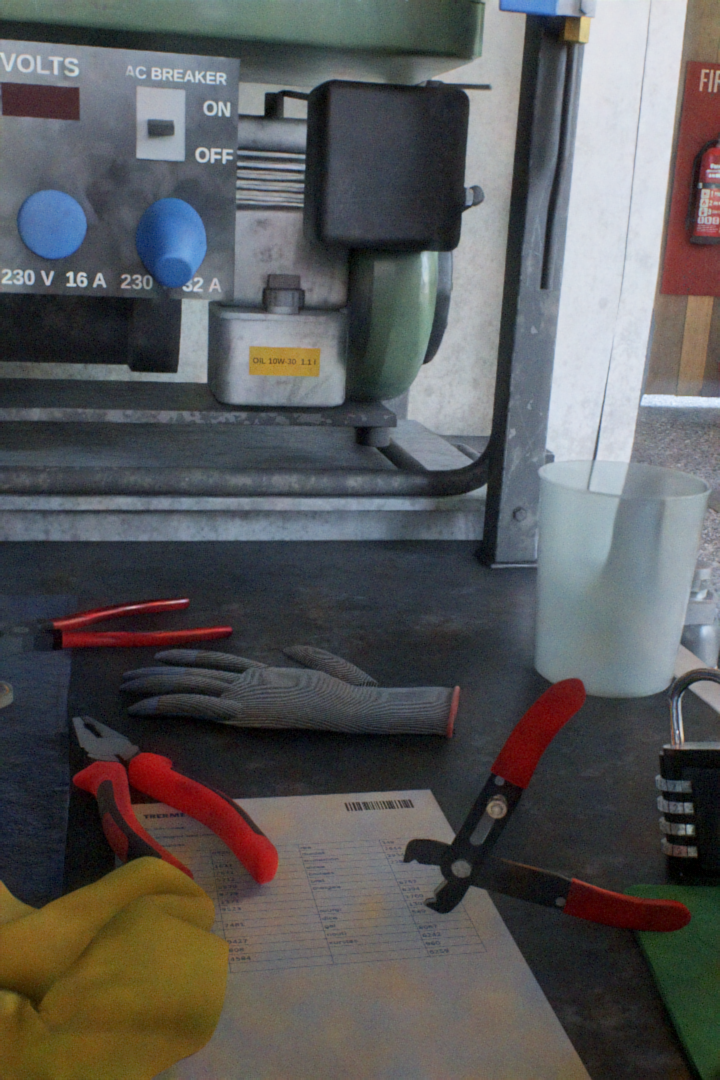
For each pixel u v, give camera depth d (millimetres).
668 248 5758
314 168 1046
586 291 1597
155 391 1252
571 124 957
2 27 996
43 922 450
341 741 699
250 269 1193
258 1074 425
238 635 862
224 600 937
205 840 580
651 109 1548
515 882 522
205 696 709
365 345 1157
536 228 990
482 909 535
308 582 995
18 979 439
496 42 1573
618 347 1627
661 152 1566
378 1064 434
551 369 1026
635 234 1589
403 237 1056
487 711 753
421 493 1095
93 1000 425
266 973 482
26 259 1003
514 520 1058
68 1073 386
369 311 1139
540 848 591
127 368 1592
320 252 1202
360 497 1086
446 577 1030
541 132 970
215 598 941
